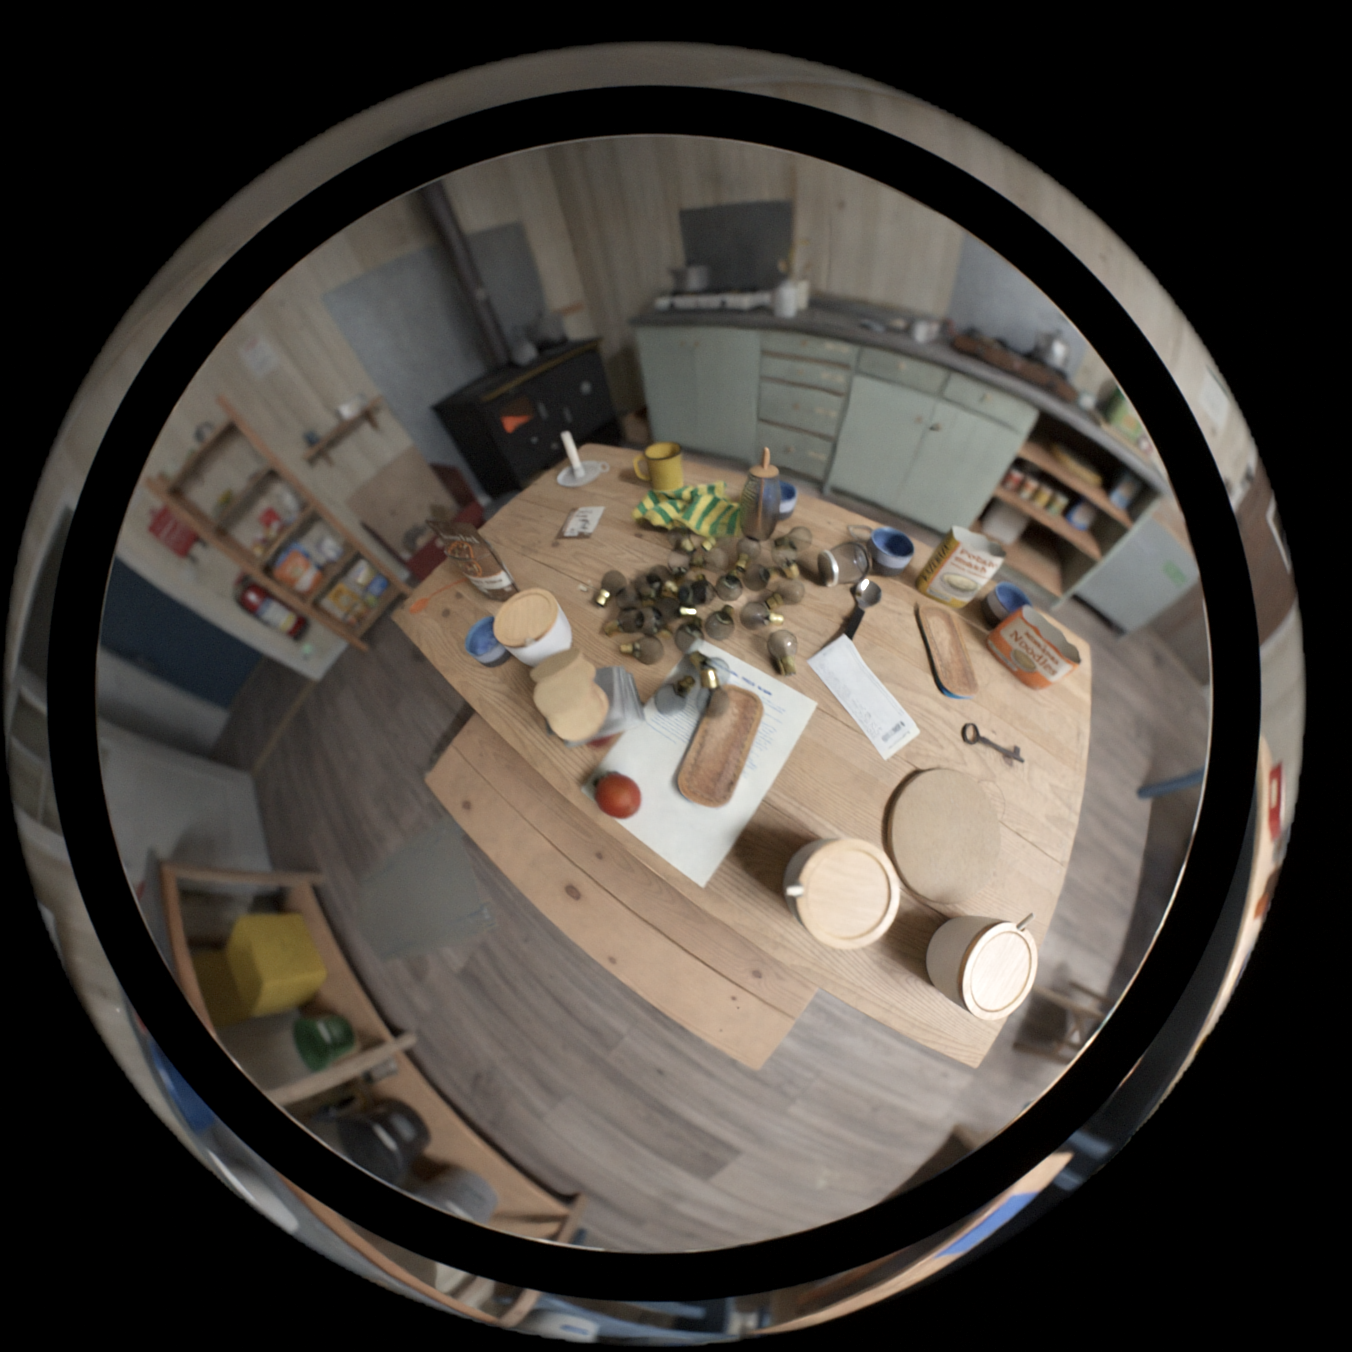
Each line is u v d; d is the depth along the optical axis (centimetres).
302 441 103.5
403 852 117.0
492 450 153.6
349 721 154.0
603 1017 84.1
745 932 33.5
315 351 80.1
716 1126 62.1
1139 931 44.3
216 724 183.1
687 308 120.4
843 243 74.6
